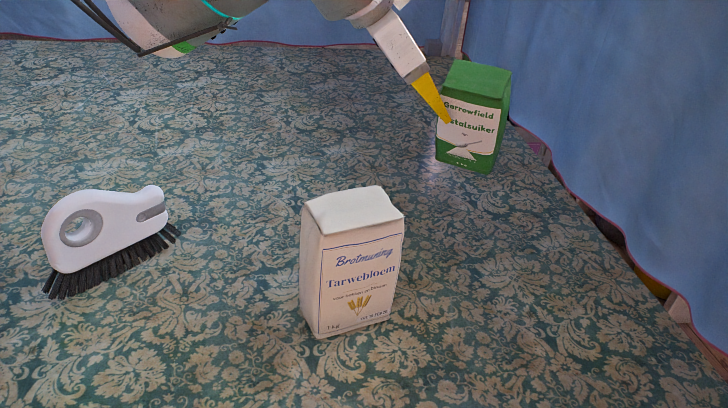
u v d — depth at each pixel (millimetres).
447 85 664
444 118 687
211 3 459
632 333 668
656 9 730
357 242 549
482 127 688
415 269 732
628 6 787
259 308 649
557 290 722
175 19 470
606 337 659
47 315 612
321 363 590
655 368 625
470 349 625
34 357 565
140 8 467
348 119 1091
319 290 566
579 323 675
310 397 554
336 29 1427
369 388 569
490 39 1287
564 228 842
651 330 675
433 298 689
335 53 1402
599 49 859
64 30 1297
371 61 1377
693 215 686
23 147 899
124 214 639
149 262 698
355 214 550
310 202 567
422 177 931
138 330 606
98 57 1244
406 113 1138
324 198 572
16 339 582
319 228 541
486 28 1290
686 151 689
